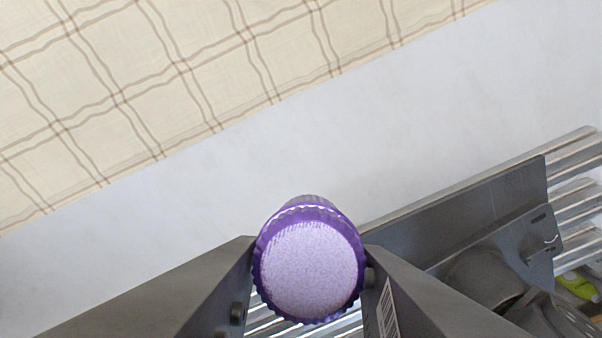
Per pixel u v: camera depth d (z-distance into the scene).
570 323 0.202
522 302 0.250
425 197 0.327
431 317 0.054
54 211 0.279
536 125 0.314
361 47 0.260
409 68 0.273
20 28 0.222
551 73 0.294
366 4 0.247
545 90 0.300
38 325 0.325
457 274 0.301
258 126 0.275
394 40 0.261
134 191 0.282
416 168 0.314
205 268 0.073
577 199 0.327
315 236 0.095
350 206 0.321
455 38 0.269
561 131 0.321
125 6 0.225
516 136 0.316
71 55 0.232
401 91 0.280
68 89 0.241
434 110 0.292
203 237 0.311
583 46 0.288
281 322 0.355
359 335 0.368
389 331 0.075
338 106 0.278
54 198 0.273
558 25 0.277
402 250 0.307
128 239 0.300
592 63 0.296
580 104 0.312
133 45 0.236
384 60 0.267
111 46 0.234
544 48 0.283
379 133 0.294
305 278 0.095
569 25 0.278
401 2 0.250
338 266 0.095
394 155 0.305
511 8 0.265
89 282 0.313
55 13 0.221
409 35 0.261
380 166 0.308
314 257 0.095
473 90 0.290
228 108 0.264
